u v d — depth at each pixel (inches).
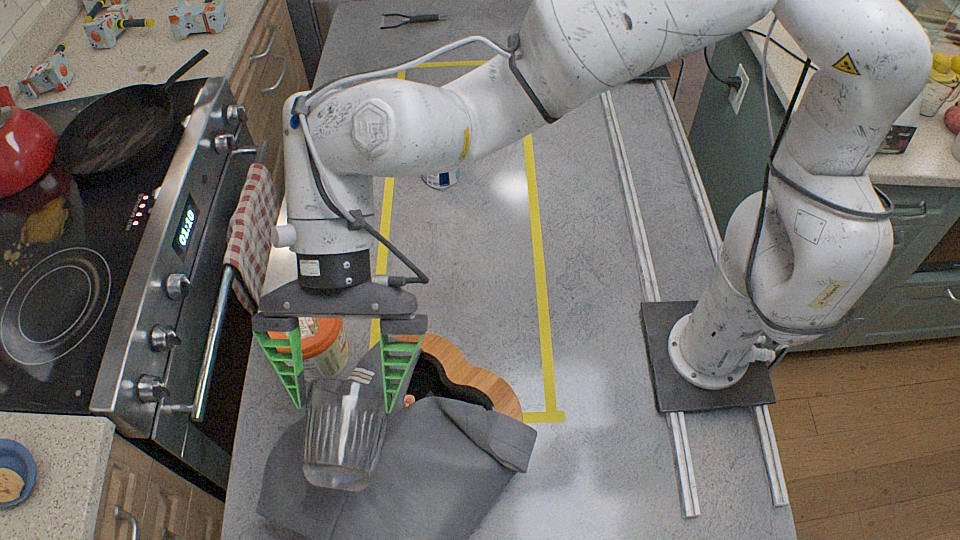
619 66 14.66
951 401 65.36
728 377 32.11
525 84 17.63
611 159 43.55
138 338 32.81
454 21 54.62
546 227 39.92
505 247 39.02
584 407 32.67
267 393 33.34
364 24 54.82
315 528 24.59
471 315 36.15
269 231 50.10
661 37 13.93
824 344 65.01
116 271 34.86
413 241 39.43
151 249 35.75
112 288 34.11
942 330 64.40
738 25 13.77
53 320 32.79
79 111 44.94
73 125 41.31
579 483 30.25
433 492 25.46
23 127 38.28
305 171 17.90
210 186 43.70
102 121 43.40
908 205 43.84
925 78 14.11
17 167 38.23
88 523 26.42
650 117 46.29
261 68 58.13
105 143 41.75
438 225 40.16
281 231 18.23
